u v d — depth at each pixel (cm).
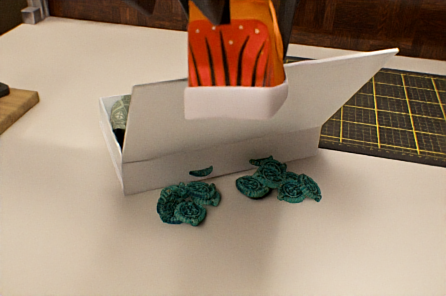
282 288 43.7
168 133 47.1
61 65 82.7
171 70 82.8
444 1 86.2
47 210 51.3
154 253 46.7
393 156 62.4
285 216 52.0
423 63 90.1
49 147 61.4
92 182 55.7
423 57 92.0
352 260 47.0
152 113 41.6
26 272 44.0
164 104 40.6
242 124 50.7
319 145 63.9
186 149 53.0
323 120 57.4
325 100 51.1
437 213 53.5
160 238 48.4
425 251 48.4
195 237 48.8
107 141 62.5
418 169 60.6
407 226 51.5
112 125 56.5
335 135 66.3
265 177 54.4
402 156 62.5
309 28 93.7
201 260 46.2
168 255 46.5
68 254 46.1
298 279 44.7
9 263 44.9
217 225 50.4
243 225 50.5
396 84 81.1
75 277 43.8
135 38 95.0
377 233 50.3
